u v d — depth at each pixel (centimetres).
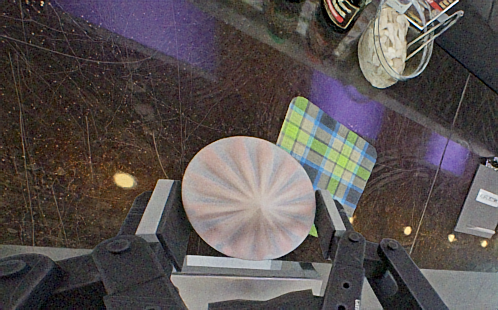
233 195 8.3
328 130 40.0
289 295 7.0
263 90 34.0
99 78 26.6
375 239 54.4
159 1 26.5
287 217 9.7
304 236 11.7
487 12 35.2
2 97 24.2
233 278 40.5
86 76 26.2
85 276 6.0
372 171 47.2
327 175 43.0
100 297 6.3
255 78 33.0
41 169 27.3
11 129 25.3
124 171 30.6
